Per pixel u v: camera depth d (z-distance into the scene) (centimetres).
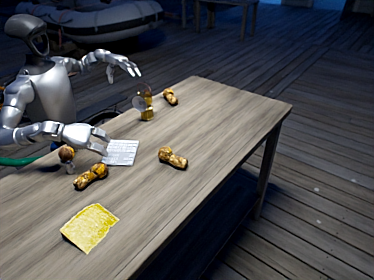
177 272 129.8
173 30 561.8
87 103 317.9
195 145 108.0
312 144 245.6
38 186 91.9
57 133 86.1
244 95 141.0
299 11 672.3
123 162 99.8
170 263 133.5
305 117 281.8
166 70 392.3
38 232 77.3
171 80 363.7
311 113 287.7
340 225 176.5
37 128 85.7
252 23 502.0
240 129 116.2
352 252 161.3
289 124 272.0
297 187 203.9
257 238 170.4
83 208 83.9
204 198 86.3
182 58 429.6
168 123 121.4
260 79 359.1
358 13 643.7
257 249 164.4
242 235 172.3
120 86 354.1
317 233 172.2
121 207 83.8
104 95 333.3
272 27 561.2
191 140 110.8
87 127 89.4
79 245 72.4
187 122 121.7
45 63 107.0
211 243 141.7
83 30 369.2
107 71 125.3
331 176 212.3
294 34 521.3
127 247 72.9
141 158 102.4
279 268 154.7
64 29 389.3
